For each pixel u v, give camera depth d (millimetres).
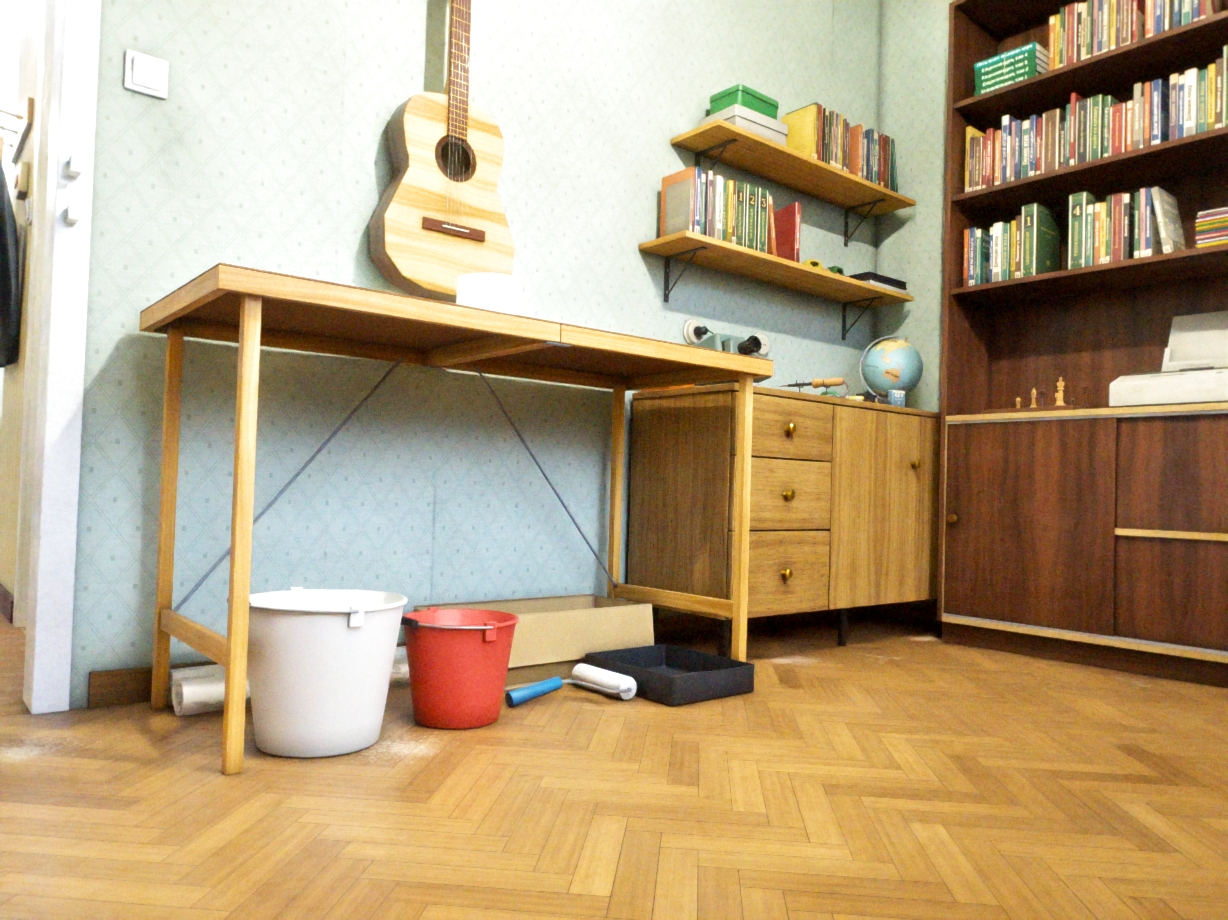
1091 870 1124
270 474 1994
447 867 1076
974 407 3001
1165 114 2516
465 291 1736
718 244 2619
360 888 1014
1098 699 2106
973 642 2811
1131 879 1101
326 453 2076
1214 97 2391
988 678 2315
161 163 1851
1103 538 2505
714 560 2367
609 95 2624
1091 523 2532
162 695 1772
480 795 1329
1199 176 2605
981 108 2911
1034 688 2209
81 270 1748
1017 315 3012
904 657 2583
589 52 2576
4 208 2921
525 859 1106
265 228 1987
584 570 2563
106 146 1787
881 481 2753
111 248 1792
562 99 2514
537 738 1640
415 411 2222
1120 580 2480
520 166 2423
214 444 1918
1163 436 2411
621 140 2654
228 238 1936
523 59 2430
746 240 2750
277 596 1666
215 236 1919
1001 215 3040
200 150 1900
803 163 2910
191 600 1888
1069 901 1035
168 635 1779
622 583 2509
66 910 943
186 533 1882
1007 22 3009
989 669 2439
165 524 1775
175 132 1868
